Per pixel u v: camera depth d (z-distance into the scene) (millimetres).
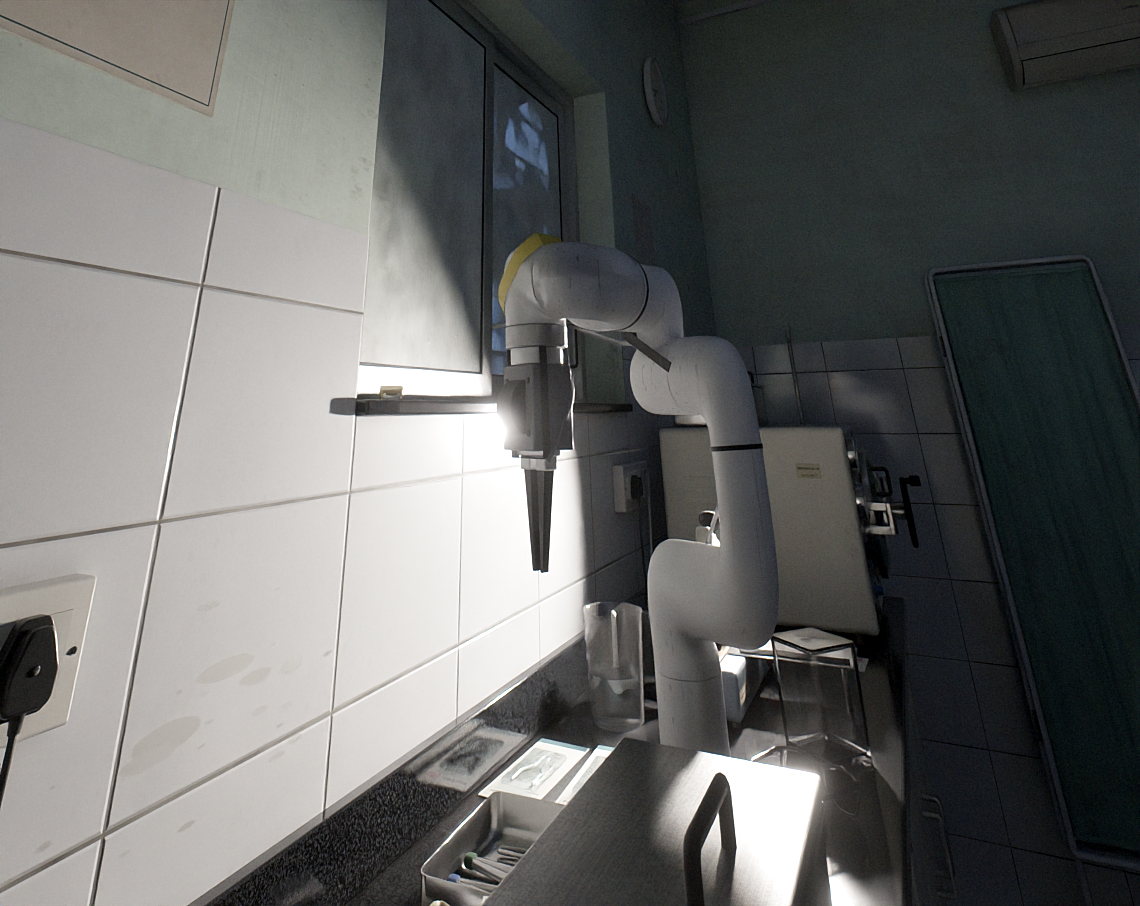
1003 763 2197
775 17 3487
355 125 1083
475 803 940
